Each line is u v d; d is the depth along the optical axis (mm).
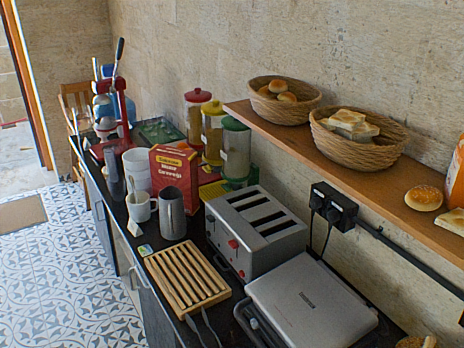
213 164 1736
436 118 965
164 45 2338
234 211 1439
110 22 3198
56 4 2960
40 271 2657
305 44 1298
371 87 1111
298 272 1232
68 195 3414
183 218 1580
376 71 1083
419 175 975
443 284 1041
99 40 3223
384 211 859
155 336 1823
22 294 2490
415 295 1165
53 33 3033
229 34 1685
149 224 1685
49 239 2931
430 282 1106
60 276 2619
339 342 1034
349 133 974
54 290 2518
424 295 1136
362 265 1331
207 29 1839
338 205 1272
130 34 2831
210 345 1196
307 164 1050
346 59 1164
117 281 2581
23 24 2909
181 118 2402
